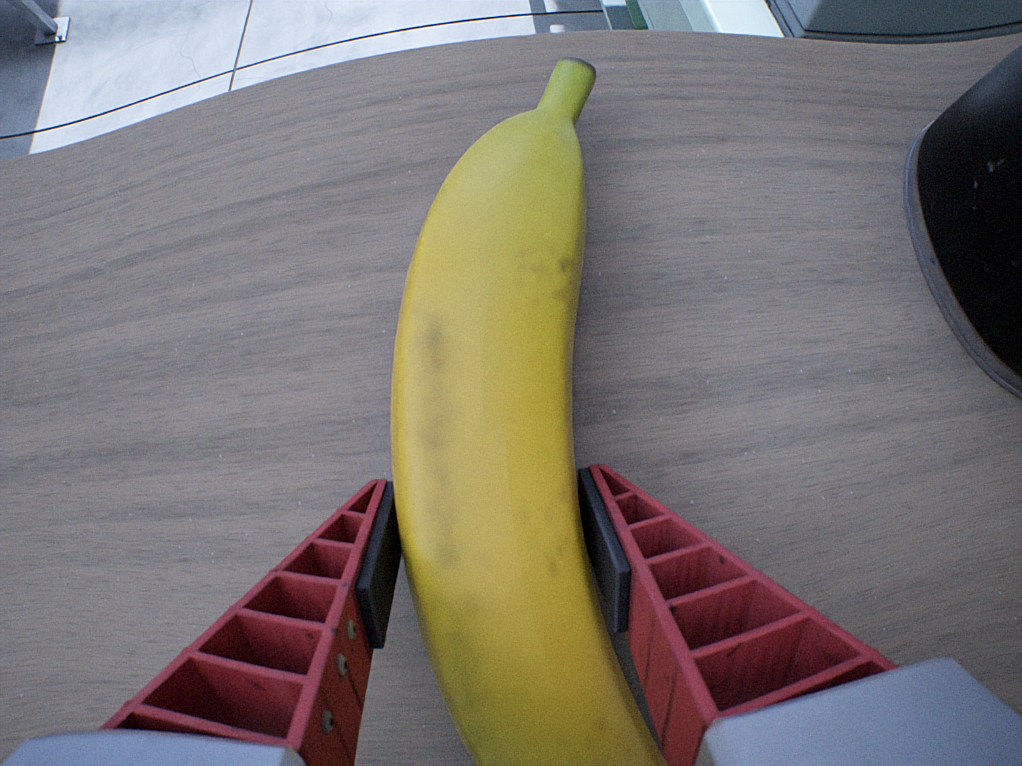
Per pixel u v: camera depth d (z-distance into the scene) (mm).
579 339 116
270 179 128
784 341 114
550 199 92
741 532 105
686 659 50
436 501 79
